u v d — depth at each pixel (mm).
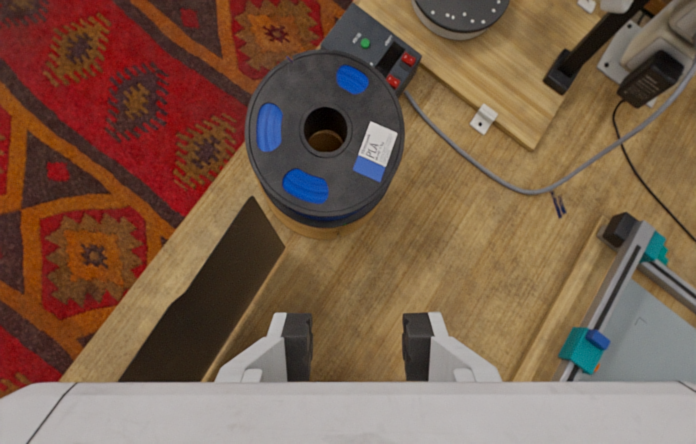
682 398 101
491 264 612
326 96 503
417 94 655
